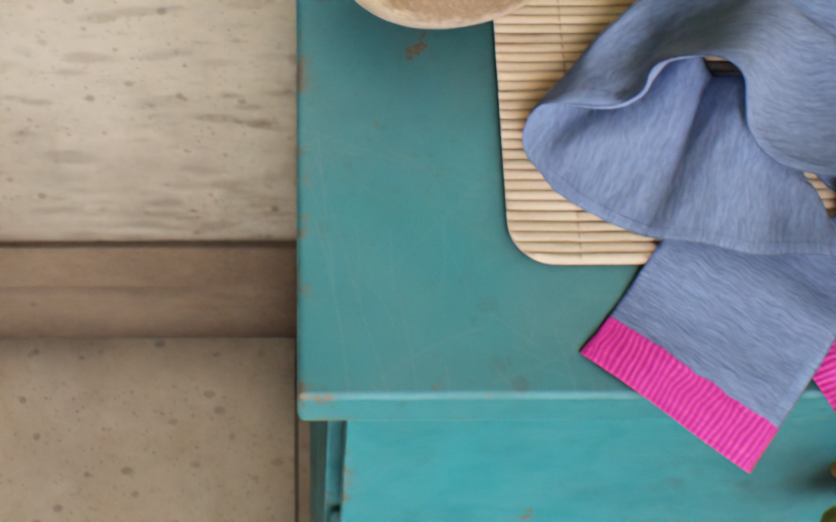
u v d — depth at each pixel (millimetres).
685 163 757
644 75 770
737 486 820
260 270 1567
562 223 751
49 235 1535
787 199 745
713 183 748
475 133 775
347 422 764
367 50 796
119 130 1409
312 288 738
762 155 757
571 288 739
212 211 1506
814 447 787
